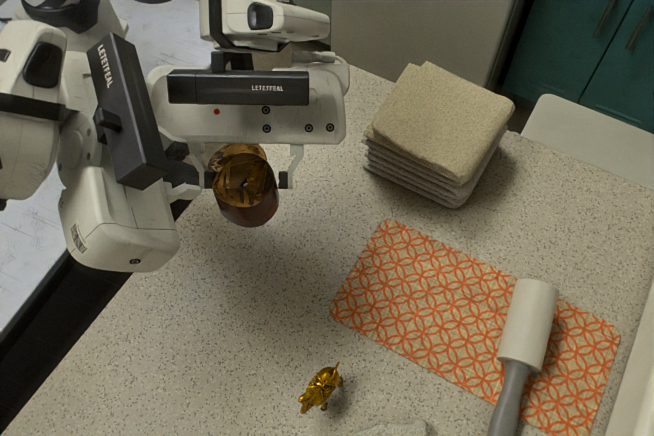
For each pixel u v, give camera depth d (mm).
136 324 750
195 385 712
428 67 833
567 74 1882
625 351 740
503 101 800
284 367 724
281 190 856
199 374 719
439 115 792
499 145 903
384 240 814
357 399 706
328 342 741
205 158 2006
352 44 1978
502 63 1972
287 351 735
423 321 755
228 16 538
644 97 1806
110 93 445
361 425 691
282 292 775
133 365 723
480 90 812
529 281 715
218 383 714
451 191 809
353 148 897
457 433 687
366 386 714
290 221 830
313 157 887
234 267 793
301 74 530
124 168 422
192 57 1085
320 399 649
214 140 584
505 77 2017
